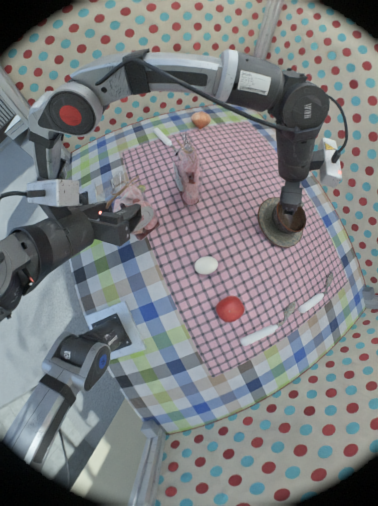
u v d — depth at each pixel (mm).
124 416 479
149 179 401
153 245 360
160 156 422
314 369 281
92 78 67
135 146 432
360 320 315
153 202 385
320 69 176
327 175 144
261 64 70
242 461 118
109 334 246
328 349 311
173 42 210
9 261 67
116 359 293
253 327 326
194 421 258
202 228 374
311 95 78
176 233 369
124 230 160
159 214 378
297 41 148
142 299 332
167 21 136
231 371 300
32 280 94
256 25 159
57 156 174
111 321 297
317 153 160
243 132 468
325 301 344
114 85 81
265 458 108
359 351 224
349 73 118
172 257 356
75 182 105
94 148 431
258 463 102
